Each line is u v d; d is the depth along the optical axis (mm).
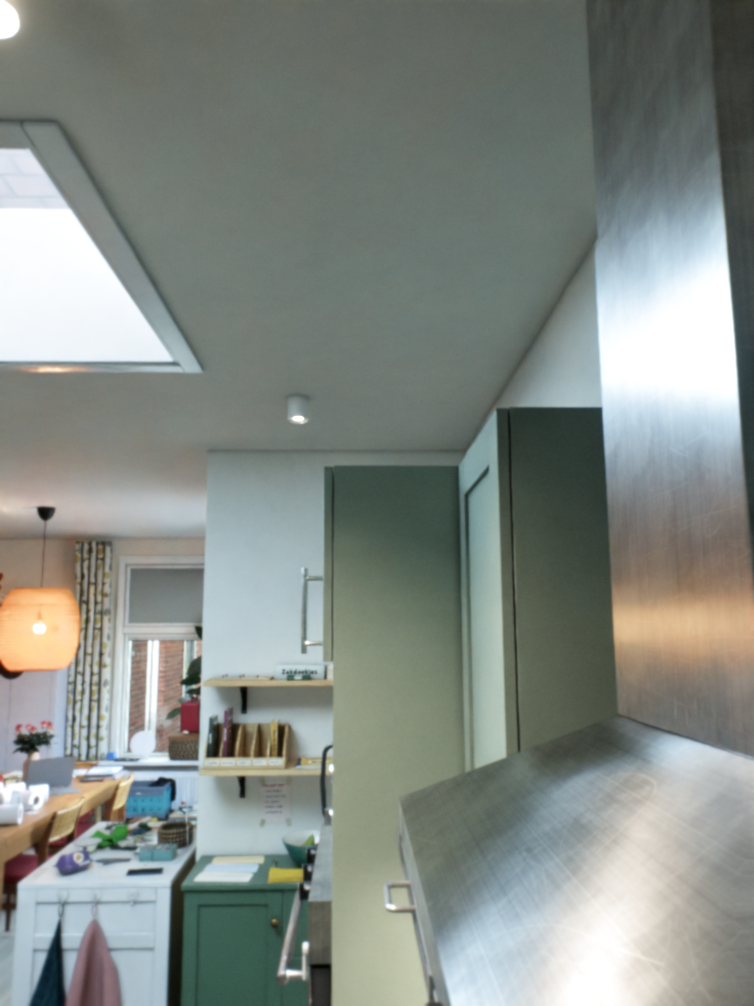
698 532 624
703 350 615
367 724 1528
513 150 1451
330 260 1882
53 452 3918
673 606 673
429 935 639
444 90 1288
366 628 1556
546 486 1164
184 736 3690
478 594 1401
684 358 651
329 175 1528
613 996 399
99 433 3541
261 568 3799
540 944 490
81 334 2585
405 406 3130
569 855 581
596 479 1168
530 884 577
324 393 2951
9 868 4703
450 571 1577
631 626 776
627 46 795
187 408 3144
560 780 743
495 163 1491
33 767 5384
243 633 3750
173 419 3309
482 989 484
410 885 874
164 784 6928
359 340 2408
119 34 1163
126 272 1909
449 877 691
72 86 1274
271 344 2438
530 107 1331
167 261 1884
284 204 1632
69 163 1461
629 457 781
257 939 3158
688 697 643
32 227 2637
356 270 1936
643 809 575
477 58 1216
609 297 843
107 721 7281
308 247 1817
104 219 1661
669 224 682
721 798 518
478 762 1402
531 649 1127
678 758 620
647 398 733
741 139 591
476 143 1429
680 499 659
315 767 3443
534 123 1373
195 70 1239
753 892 413
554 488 1164
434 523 1591
